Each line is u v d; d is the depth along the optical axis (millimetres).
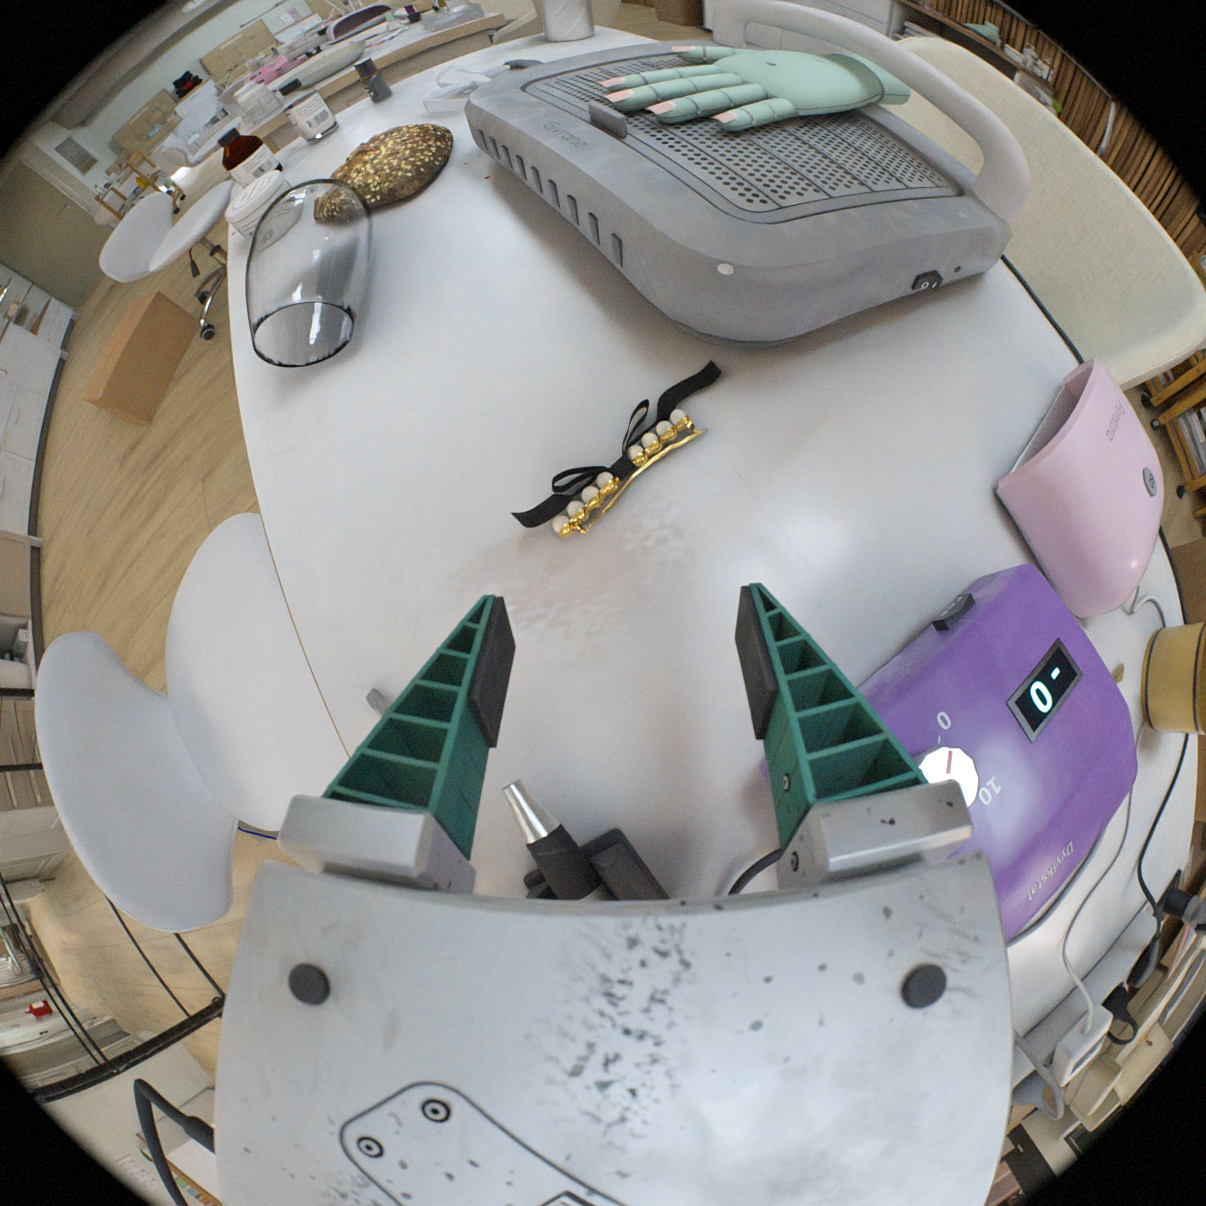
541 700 199
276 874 55
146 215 730
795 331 173
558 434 209
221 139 193
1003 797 109
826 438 193
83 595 1260
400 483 217
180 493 1181
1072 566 146
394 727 95
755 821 183
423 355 224
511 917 51
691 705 191
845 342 196
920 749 129
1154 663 137
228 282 268
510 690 201
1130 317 214
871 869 60
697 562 196
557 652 200
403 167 218
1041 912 147
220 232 1406
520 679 201
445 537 211
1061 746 105
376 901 53
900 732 133
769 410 198
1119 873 133
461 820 87
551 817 175
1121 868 133
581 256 219
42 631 1334
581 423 208
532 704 199
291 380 237
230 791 509
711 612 194
